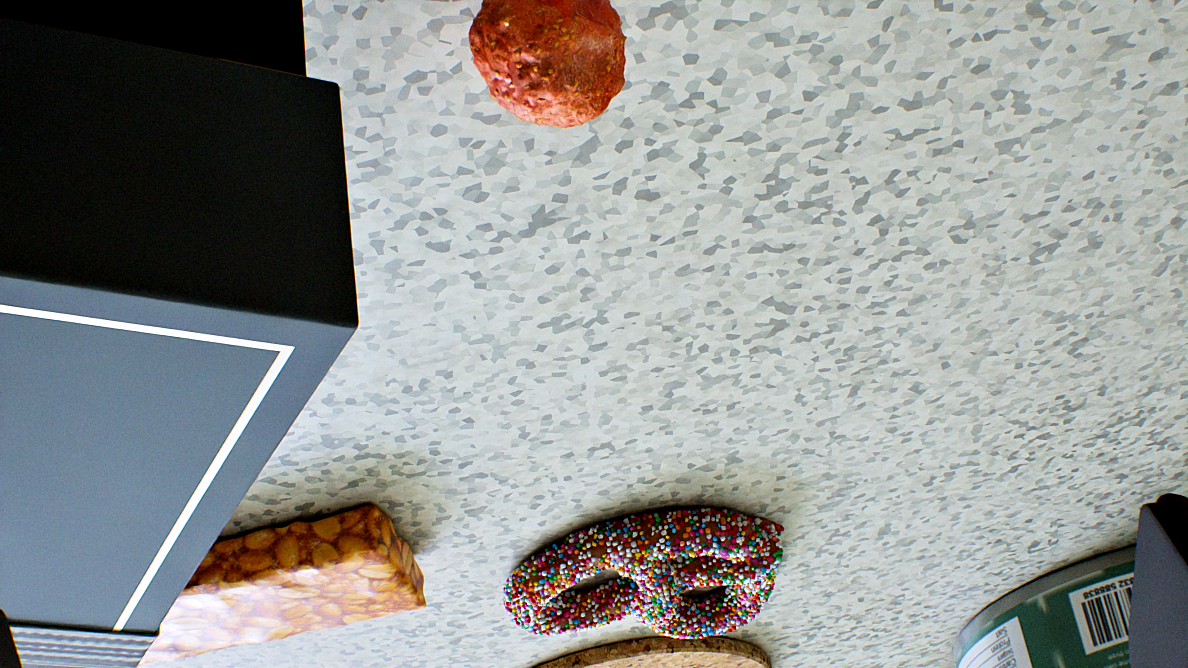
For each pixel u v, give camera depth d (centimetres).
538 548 43.9
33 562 21.5
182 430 19.1
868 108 29.4
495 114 28.0
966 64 28.7
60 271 16.2
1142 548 9.7
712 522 42.8
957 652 56.3
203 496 20.6
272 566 39.6
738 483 42.4
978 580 51.8
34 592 22.3
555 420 37.8
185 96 18.2
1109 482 46.6
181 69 18.4
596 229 31.5
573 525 43.0
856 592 50.8
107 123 17.5
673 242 32.2
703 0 26.3
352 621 42.7
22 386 17.7
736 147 29.9
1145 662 9.8
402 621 47.0
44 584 22.2
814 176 31.0
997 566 51.0
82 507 20.3
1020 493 46.1
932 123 30.1
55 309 16.5
